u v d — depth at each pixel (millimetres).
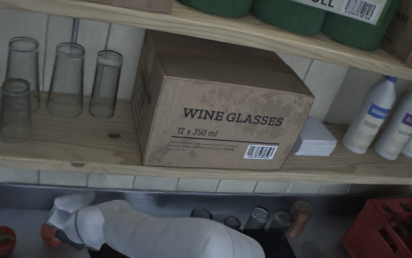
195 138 785
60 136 794
